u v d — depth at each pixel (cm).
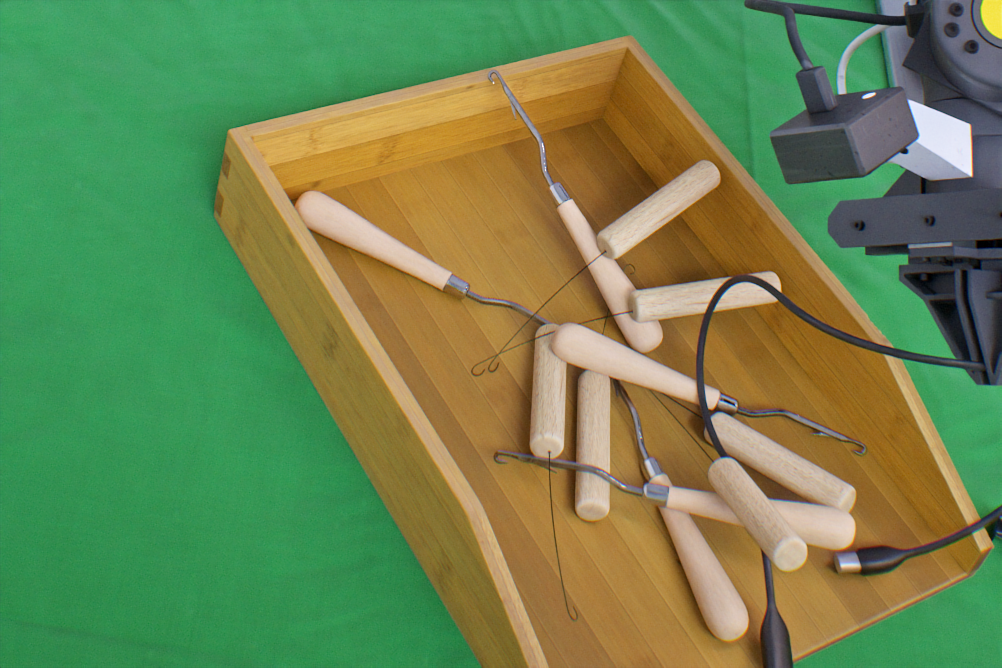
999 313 80.4
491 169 103.1
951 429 97.2
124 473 83.3
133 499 82.3
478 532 78.6
